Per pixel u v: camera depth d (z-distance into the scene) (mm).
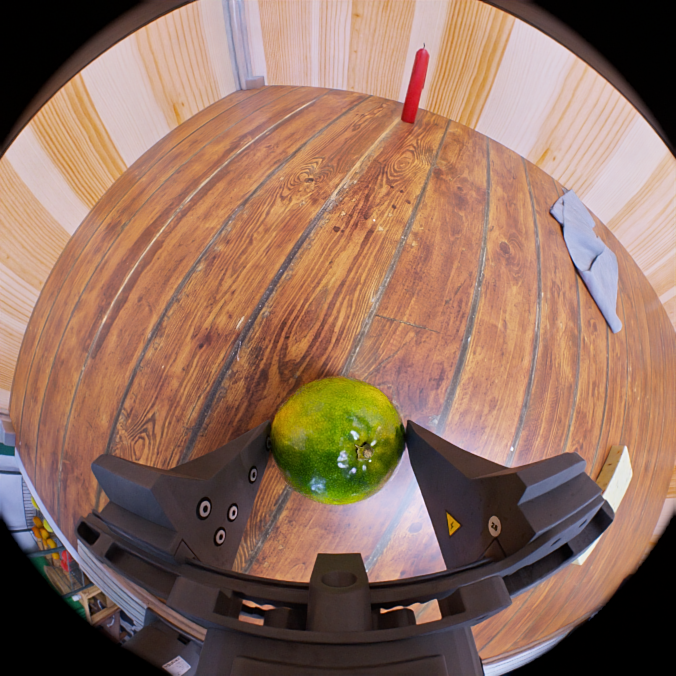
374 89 296
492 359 164
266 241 188
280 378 156
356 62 249
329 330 167
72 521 90
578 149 187
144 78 145
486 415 151
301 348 163
